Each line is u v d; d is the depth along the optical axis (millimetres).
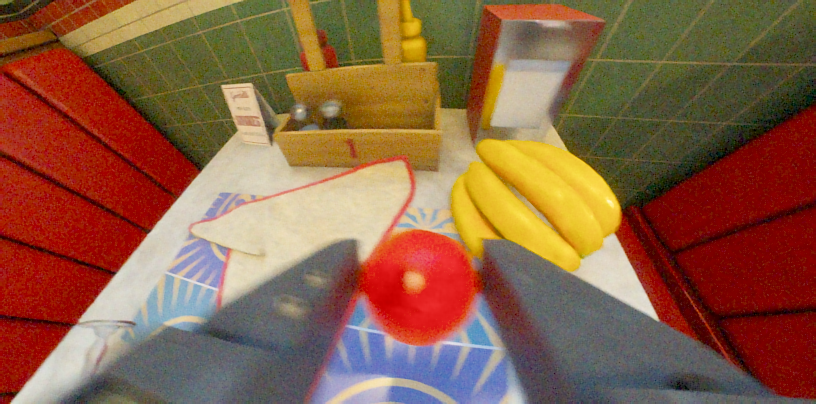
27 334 351
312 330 55
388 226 261
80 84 430
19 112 346
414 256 84
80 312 431
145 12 346
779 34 209
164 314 219
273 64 409
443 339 80
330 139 301
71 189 432
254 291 66
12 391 327
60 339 395
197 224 294
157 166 613
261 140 415
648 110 326
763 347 257
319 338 58
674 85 286
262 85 453
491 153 222
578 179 170
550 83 230
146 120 579
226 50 395
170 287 241
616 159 421
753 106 276
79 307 430
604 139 393
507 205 179
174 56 418
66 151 415
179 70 446
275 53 390
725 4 205
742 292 289
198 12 339
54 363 193
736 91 268
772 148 274
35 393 175
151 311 223
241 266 248
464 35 313
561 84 222
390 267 85
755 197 288
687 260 372
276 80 439
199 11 338
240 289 229
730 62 244
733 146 332
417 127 350
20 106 347
